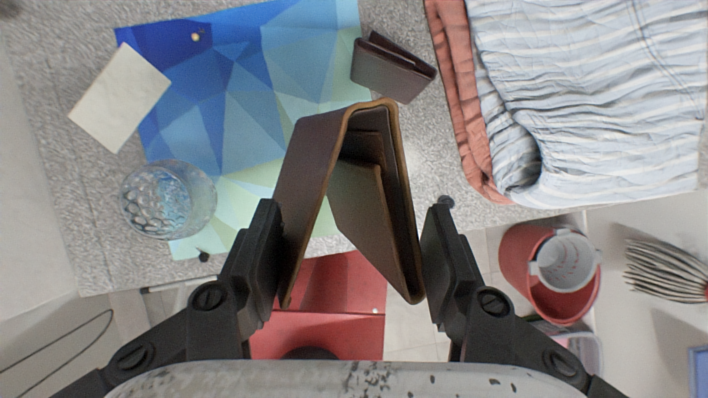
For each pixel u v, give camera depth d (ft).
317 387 0.183
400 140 0.372
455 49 1.162
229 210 1.352
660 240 3.038
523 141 1.122
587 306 3.724
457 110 1.281
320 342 1.959
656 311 3.216
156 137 1.306
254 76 1.284
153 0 1.244
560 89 1.112
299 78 1.290
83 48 1.259
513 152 1.136
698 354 2.579
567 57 1.192
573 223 4.137
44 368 3.062
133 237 1.359
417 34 1.286
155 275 1.382
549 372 0.260
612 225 3.578
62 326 3.302
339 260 3.954
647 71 1.162
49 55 1.259
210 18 1.253
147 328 4.421
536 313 4.614
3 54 1.251
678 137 1.133
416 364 0.204
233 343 0.249
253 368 0.191
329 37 1.273
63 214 1.338
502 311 0.292
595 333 4.172
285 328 1.941
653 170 1.128
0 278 1.108
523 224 4.329
